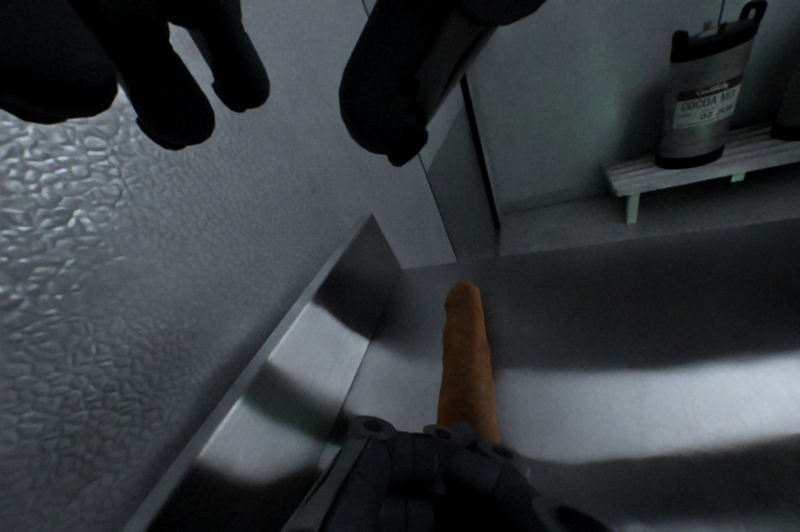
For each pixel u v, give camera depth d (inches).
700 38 38.71
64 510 4.82
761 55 43.26
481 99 59.43
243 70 2.61
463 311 9.27
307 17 12.39
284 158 10.20
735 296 7.01
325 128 12.56
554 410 6.78
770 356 5.85
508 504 2.75
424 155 28.44
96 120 5.79
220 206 7.88
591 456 5.84
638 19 44.78
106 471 5.31
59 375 4.95
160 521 5.03
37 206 4.96
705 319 6.90
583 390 6.85
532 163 65.05
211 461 5.87
